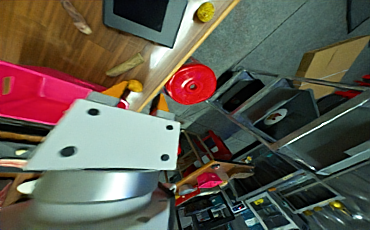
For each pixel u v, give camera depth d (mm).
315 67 1253
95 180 55
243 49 1009
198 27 250
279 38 1027
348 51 1219
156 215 59
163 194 99
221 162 822
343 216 1568
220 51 969
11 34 190
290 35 1034
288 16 923
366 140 374
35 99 245
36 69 186
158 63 277
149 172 72
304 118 890
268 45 1044
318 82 516
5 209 58
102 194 53
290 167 2171
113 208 55
